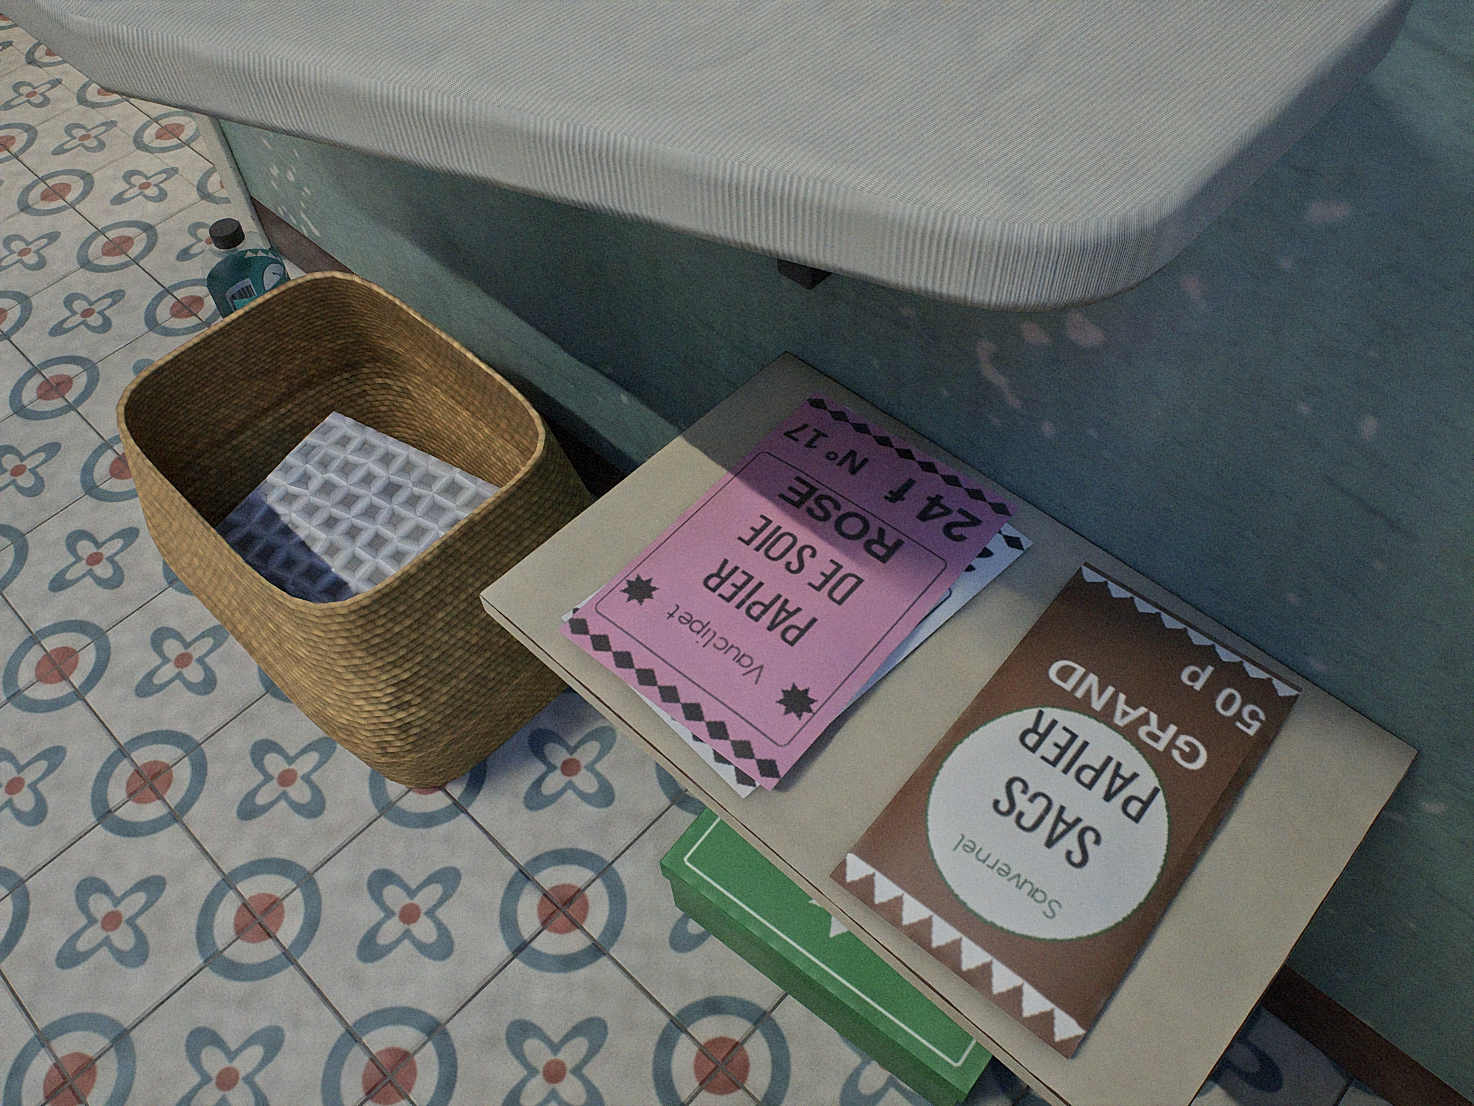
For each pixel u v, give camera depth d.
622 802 1.117
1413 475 0.561
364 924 1.052
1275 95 0.276
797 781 0.670
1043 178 0.256
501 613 0.745
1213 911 0.616
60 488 1.376
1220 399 0.618
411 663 0.955
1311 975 0.901
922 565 0.735
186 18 0.311
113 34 0.318
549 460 0.993
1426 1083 0.874
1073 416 0.707
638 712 0.700
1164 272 0.593
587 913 1.053
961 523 0.753
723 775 0.670
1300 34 0.289
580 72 0.287
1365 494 0.588
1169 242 0.266
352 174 1.265
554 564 0.767
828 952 0.917
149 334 1.533
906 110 0.273
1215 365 0.606
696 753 0.682
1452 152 0.455
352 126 0.307
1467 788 0.661
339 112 0.304
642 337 1.030
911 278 0.269
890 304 0.763
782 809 0.660
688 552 0.747
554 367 1.203
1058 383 0.698
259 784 1.138
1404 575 0.602
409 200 1.201
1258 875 0.627
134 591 1.282
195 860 1.093
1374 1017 0.874
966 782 0.645
